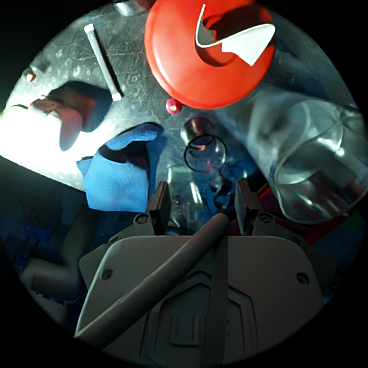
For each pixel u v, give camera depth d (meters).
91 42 0.199
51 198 1.412
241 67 0.134
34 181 1.289
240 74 0.138
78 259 0.469
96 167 0.277
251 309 0.053
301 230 0.482
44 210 1.501
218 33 0.121
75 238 0.504
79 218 0.566
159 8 0.109
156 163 0.331
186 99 0.155
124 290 0.063
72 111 0.225
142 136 0.271
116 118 0.273
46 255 2.025
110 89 0.241
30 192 1.357
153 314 0.054
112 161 0.255
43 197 1.401
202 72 0.135
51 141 0.214
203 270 0.067
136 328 0.051
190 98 0.153
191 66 0.132
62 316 0.335
